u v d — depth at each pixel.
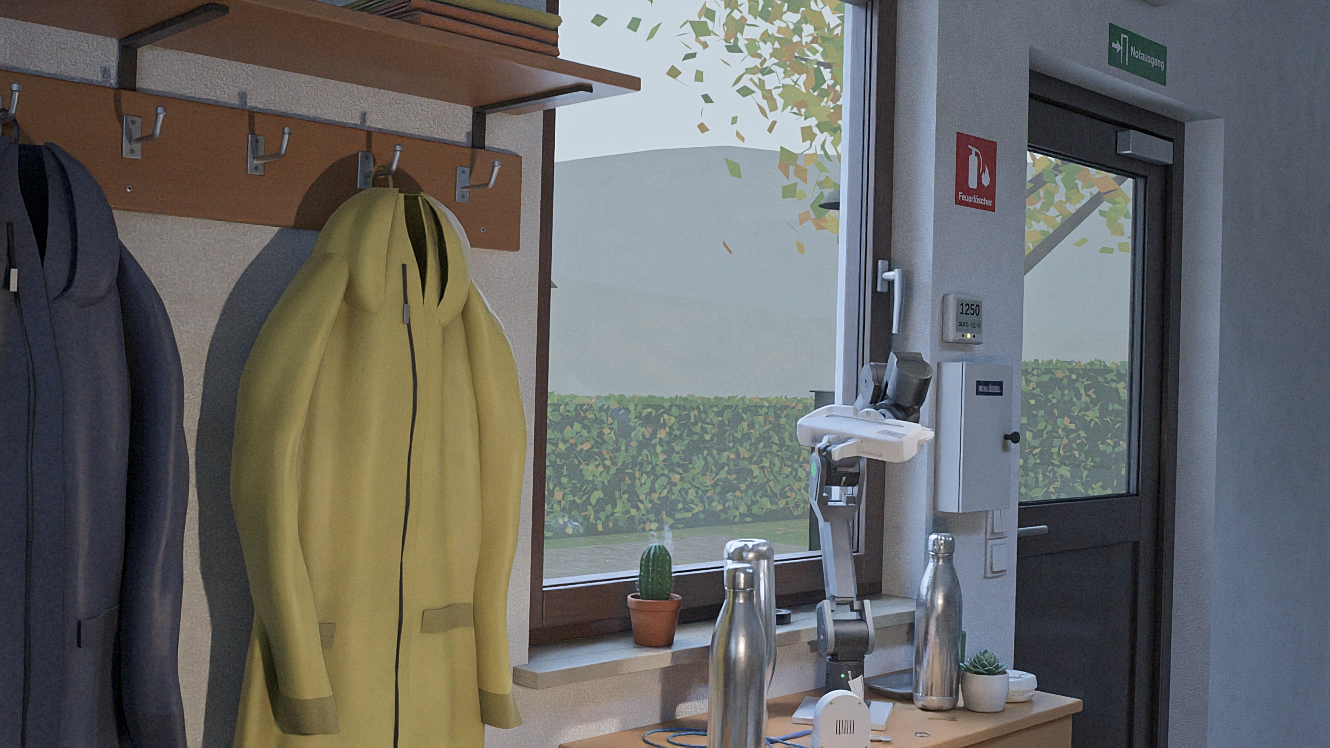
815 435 2.047
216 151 1.655
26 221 1.399
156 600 1.492
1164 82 3.438
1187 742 3.731
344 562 1.665
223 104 1.681
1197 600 3.721
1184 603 3.747
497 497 1.826
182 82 1.643
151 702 1.495
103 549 1.466
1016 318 2.967
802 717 2.234
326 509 1.660
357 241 1.656
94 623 1.442
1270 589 3.973
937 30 2.743
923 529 2.743
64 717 1.432
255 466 1.592
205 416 1.672
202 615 1.673
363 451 1.661
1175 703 3.758
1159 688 3.723
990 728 2.246
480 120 1.945
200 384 1.667
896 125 2.812
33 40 1.520
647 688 2.207
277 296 1.737
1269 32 3.903
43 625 1.419
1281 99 3.970
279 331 1.613
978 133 2.852
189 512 1.659
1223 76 3.688
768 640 2.165
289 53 1.637
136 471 1.518
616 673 2.078
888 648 2.662
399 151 1.741
